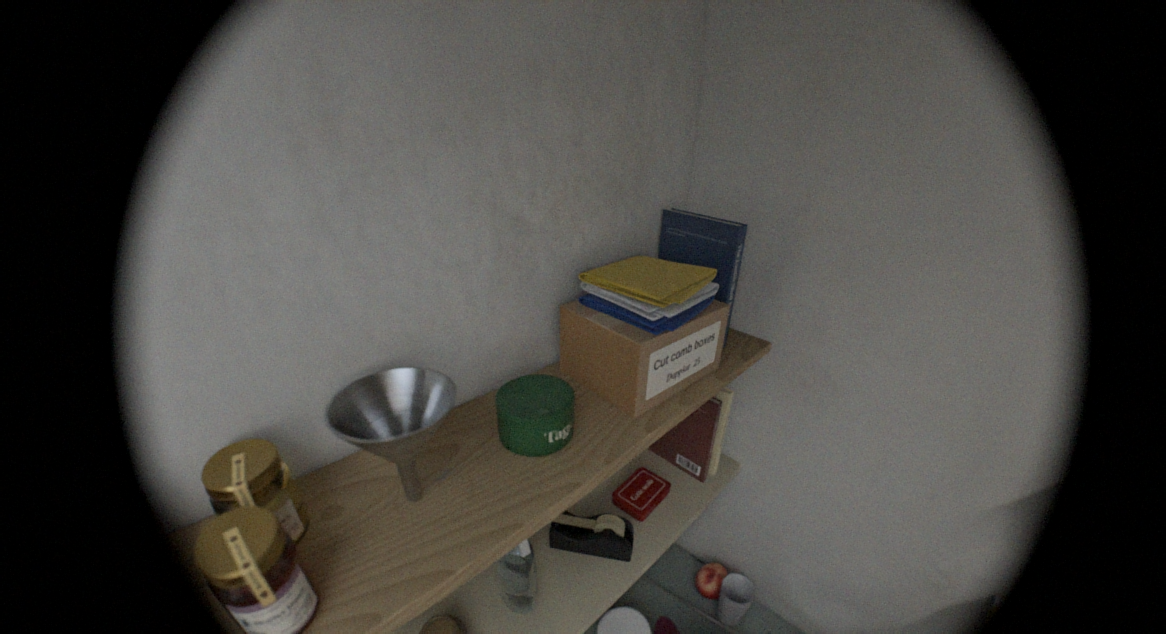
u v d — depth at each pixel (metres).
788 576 0.971
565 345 0.674
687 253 0.789
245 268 0.371
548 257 0.651
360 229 0.441
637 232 0.791
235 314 0.376
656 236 0.840
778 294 0.805
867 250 0.674
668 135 0.766
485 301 0.593
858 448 0.773
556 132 0.586
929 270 0.616
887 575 0.789
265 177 0.359
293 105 0.356
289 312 0.414
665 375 0.617
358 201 0.430
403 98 0.427
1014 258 0.529
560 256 0.668
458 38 0.446
